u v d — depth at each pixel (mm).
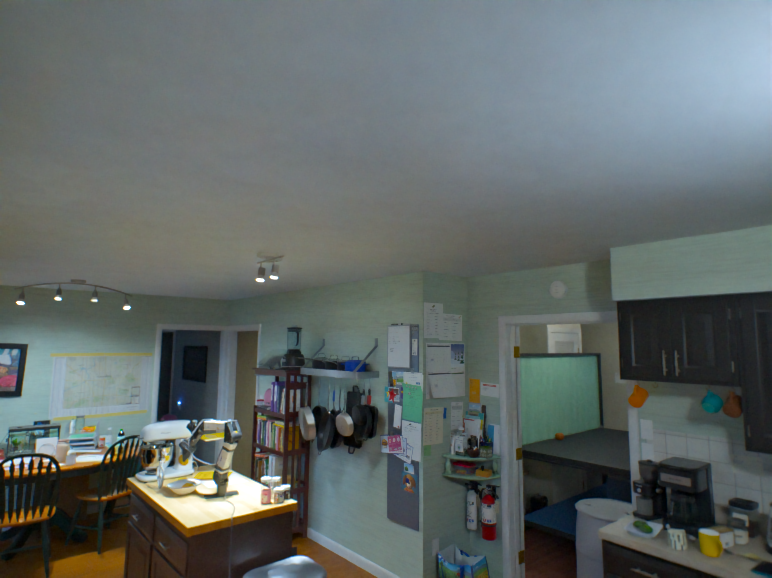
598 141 1401
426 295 3875
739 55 992
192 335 7670
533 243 2800
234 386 6536
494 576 3791
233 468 6394
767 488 2580
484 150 1468
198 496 3066
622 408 6436
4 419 5055
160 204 2076
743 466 2660
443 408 3895
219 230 2542
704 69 1041
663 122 1283
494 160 1547
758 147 1444
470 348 4129
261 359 5850
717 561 2238
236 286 5052
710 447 2779
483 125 1302
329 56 997
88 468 4584
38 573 4074
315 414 4794
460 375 4061
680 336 2636
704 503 2608
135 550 3234
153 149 1487
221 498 3027
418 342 3836
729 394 2731
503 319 3878
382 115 1249
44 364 5297
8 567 4188
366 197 1946
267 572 2653
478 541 3926
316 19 885
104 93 1159
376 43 953
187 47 974
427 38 936
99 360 5625
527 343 5844
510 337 3896
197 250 3099
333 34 927
